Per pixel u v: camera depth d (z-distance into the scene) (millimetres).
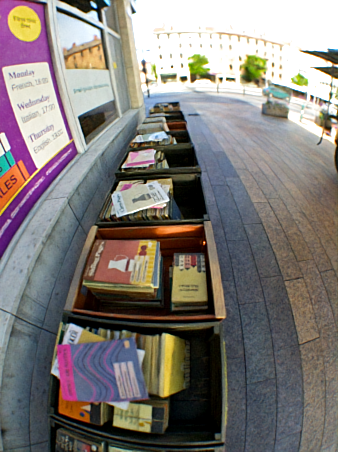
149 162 1205
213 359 533
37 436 279
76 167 1548
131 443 230
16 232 936
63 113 1365
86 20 1083
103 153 1879
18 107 790
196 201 1236
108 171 2043
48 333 834
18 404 349
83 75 1551
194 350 644
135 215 886
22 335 621
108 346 437
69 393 314
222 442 221
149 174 1156
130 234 876
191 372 573
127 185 1042
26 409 372
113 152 2196
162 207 870
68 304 574
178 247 943
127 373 377
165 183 1078
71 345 433
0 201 795
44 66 880
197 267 694
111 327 604
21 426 249
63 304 1063
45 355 738
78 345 434
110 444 228
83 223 1467
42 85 956
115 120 2810
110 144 2077
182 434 290
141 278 617
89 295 748
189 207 1283
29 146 1009
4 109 670
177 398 492
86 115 2606
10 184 873
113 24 2015
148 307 782
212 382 491
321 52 857
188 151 1437
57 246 1084
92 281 625
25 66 678
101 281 619
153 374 408
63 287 1099
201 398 481
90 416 287
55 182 1345
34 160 1091
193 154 1425
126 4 1704
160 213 874
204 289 625
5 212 842
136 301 729
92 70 1732
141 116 3968
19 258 816
